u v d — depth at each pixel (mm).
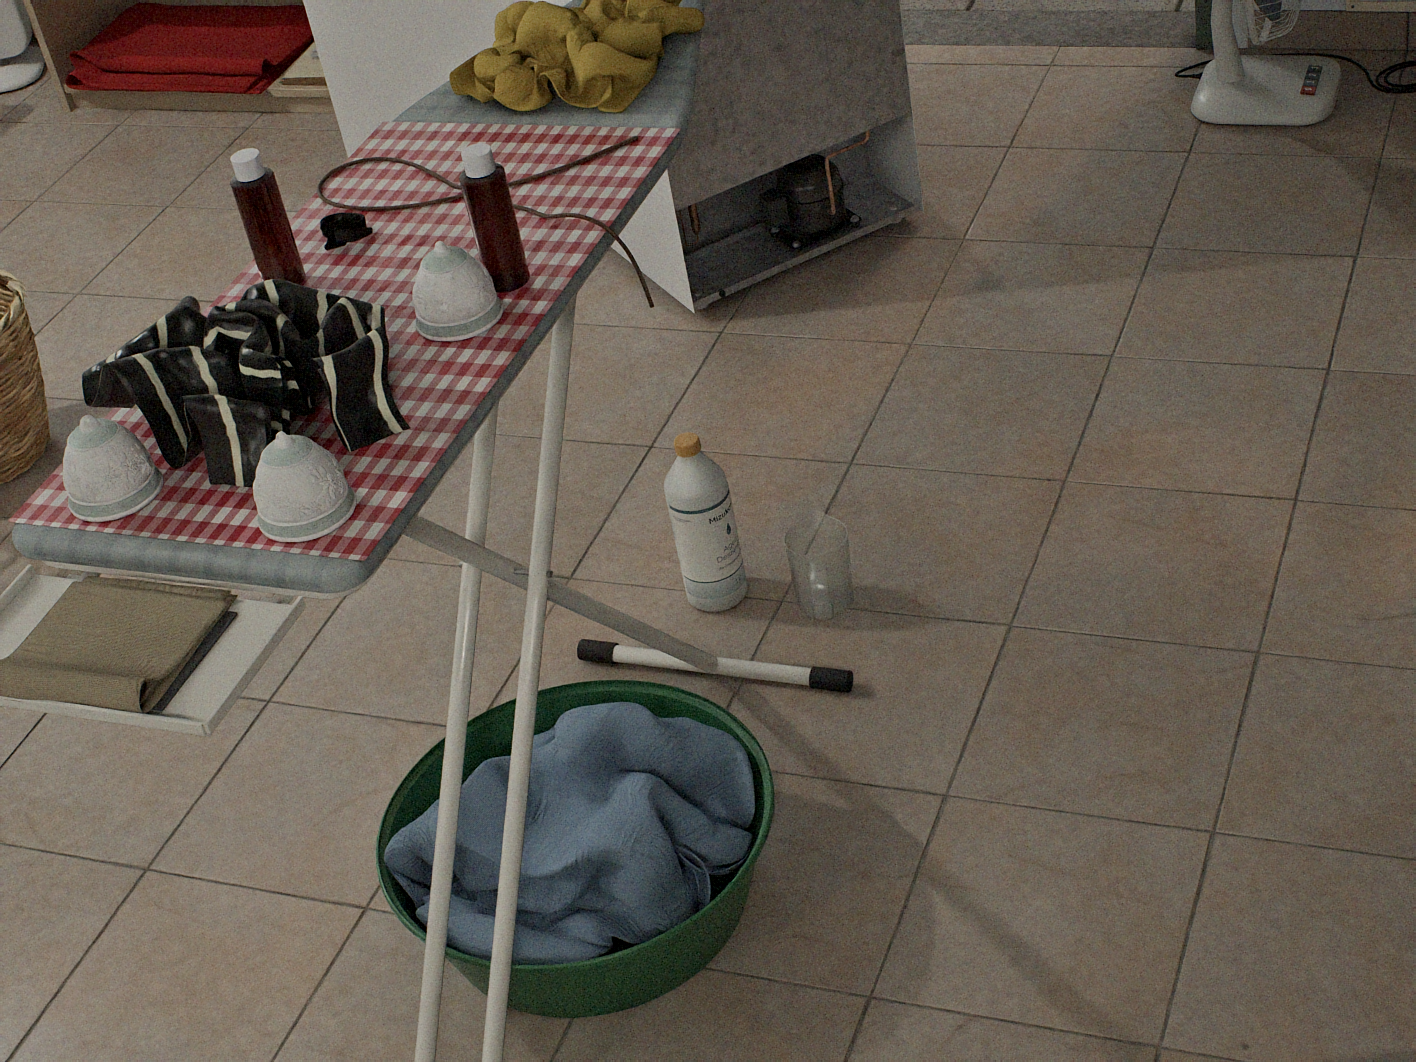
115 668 1605
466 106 2241
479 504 2230
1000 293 3412
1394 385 3057
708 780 2473
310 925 2560
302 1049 2410
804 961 2395
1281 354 3160
